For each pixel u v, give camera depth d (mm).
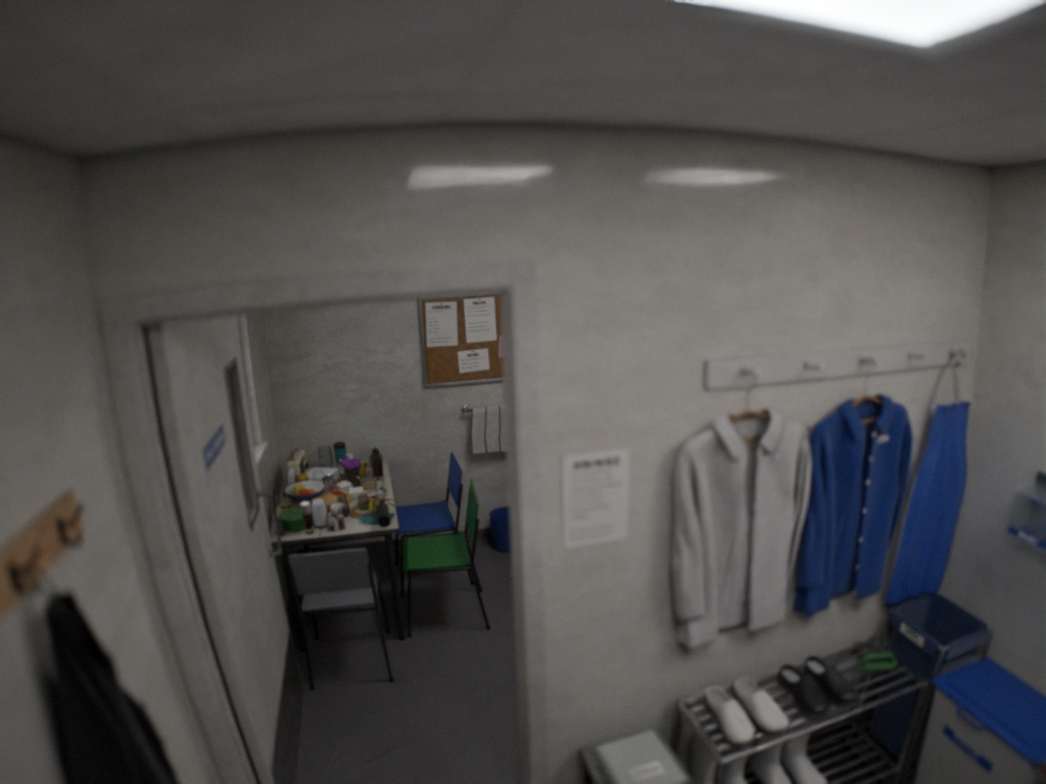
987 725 1702
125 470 1499
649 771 1845
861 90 1050
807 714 1892
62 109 885
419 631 3526
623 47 884
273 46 769
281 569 3688
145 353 1527
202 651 1681
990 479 2083
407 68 964
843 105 1196
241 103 1066
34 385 1082
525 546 1813
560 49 896
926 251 1939
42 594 1020
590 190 1620
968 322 2067
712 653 2118
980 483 2132
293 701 2630
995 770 1687
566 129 1563
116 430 1470
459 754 2567
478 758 2541
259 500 2619
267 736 2036
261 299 1480
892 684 1993
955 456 2124
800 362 1882
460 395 4362
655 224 1684
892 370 1991
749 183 1720
